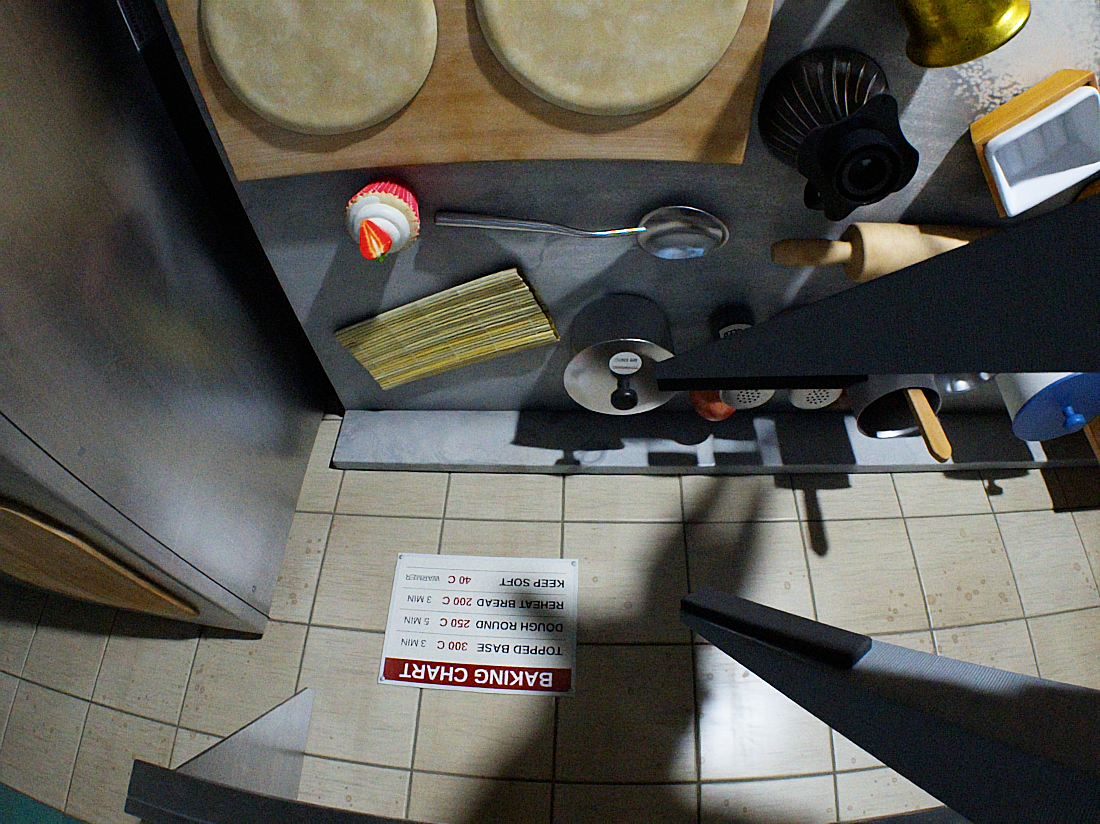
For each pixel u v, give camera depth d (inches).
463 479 29.25
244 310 22.78
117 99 14.10
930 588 23.53
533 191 19.45
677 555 25.97
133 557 16.47
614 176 18.72
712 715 21.67
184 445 18.92
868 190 14.06
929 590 23.48
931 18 10.64
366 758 21.61
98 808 19.88
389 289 23.70
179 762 21.40
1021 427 21.59
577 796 20.30
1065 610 21.65
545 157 17.57
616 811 19.81
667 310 23.75
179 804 11.95
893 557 24.67
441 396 29.74
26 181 11.30
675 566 25.67
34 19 10.29
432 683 23.27
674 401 28.89
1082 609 21.50
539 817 19.91
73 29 11.72
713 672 22.71
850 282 21.47
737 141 16.45
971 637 21.84
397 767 21.42
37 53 10.72
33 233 11.79
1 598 26.31
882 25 13.18
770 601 24.23
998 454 26.10
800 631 2.91
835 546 25.38
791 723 21.04
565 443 28.87
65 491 13.29
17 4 9.61
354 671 23.85
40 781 20.36
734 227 19.99
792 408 28.71
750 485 27.72
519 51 14.56
